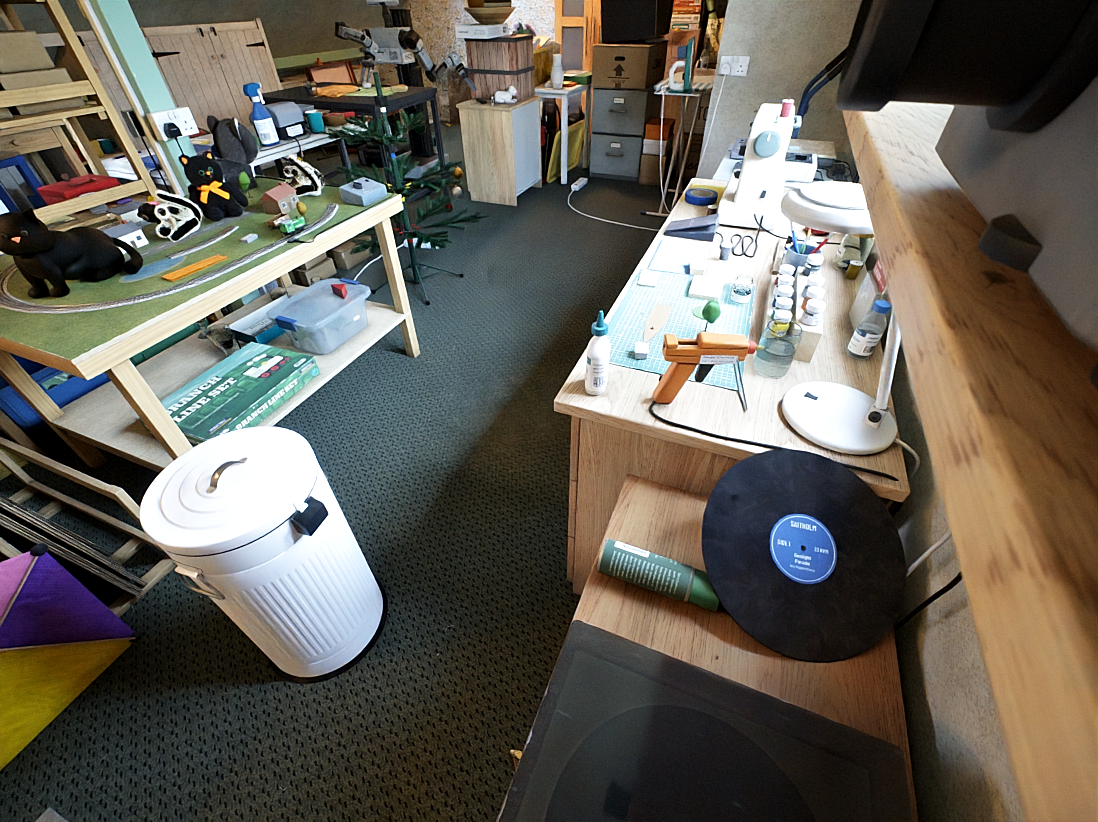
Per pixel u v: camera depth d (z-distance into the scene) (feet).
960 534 0.318
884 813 1.733
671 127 13.205
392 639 4.212
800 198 2.182
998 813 1.558
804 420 2.642
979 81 0.431
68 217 5.729
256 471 3.032
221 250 4.806
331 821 3.289
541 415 6.420
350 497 5.405
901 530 2.700
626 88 12.808
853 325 3.453
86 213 5.861
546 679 3.955
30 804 3.374
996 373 0.368
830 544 2.289
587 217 12.024
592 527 3.734
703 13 15.561
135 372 3.864
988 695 1.734
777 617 2.175
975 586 0.290
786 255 3.808
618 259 10.126
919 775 1.995
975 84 0.434
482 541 4.955
